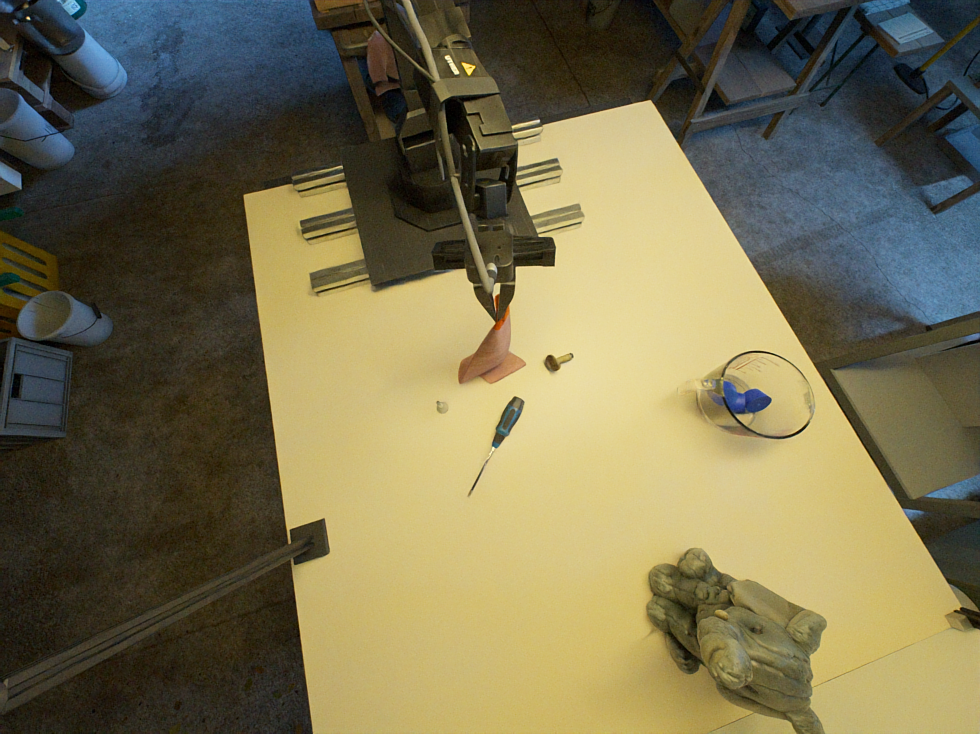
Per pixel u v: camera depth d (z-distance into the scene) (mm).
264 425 1465
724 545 604
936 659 526
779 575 591
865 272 1706
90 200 1799
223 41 2162
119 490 1384
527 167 797
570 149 866
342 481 630
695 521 615
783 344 716
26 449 1428
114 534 1337
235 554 1320
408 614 570
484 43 2174
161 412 1477
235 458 1424
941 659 523
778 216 1801
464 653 555
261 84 2054
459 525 610
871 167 1903
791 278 1693
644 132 884
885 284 1687
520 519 614
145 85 2045
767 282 1686
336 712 531
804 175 1883
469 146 330
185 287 1654
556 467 640
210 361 1546
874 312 1642
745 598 459
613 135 881
